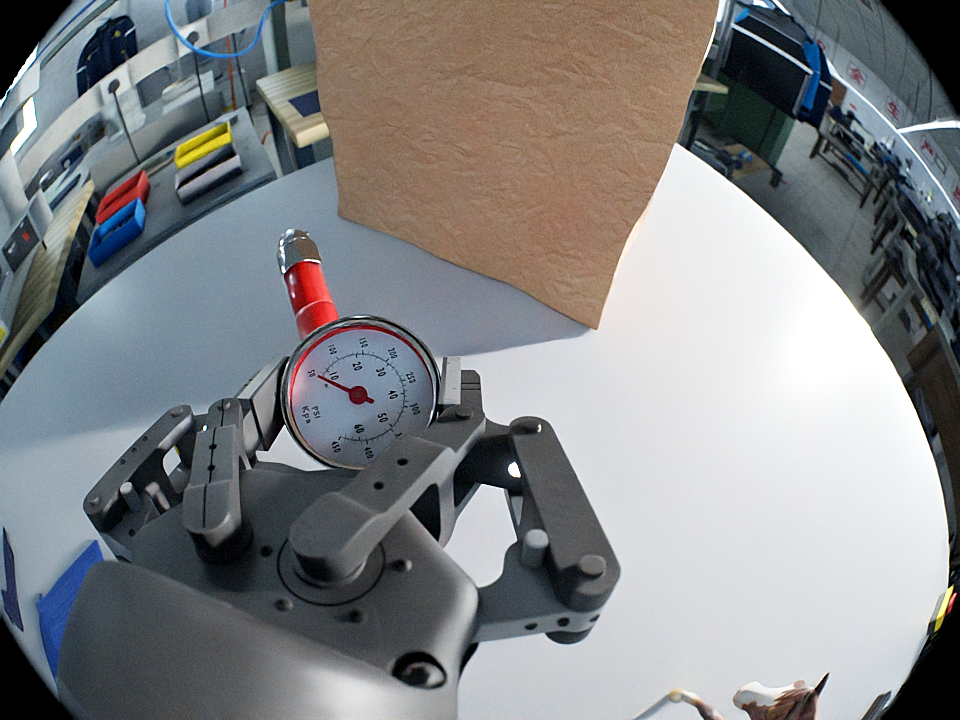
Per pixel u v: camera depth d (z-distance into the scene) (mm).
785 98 1332
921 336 1622
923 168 3949
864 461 232
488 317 291
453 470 97
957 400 331
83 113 393
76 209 467
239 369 257
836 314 334
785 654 150
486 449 107
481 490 226
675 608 185
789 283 348
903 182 1502
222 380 251
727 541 207
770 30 1049
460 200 262
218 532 58
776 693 58
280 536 69
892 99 3612
